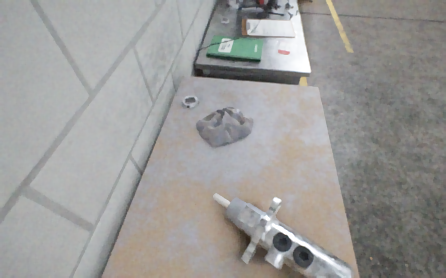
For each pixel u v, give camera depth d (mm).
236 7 1570
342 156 1870
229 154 662
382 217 1551
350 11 3707
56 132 353
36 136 319
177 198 574
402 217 1553
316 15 3591
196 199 573
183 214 548
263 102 807
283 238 422
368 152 1900
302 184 604
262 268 478
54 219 367
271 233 449
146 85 658
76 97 388
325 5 3849
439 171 1791
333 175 623
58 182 368
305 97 828
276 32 1339
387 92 2403
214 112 739
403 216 1558
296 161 650
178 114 763
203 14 1303
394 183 1718
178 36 896
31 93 306
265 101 811
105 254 529
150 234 518
